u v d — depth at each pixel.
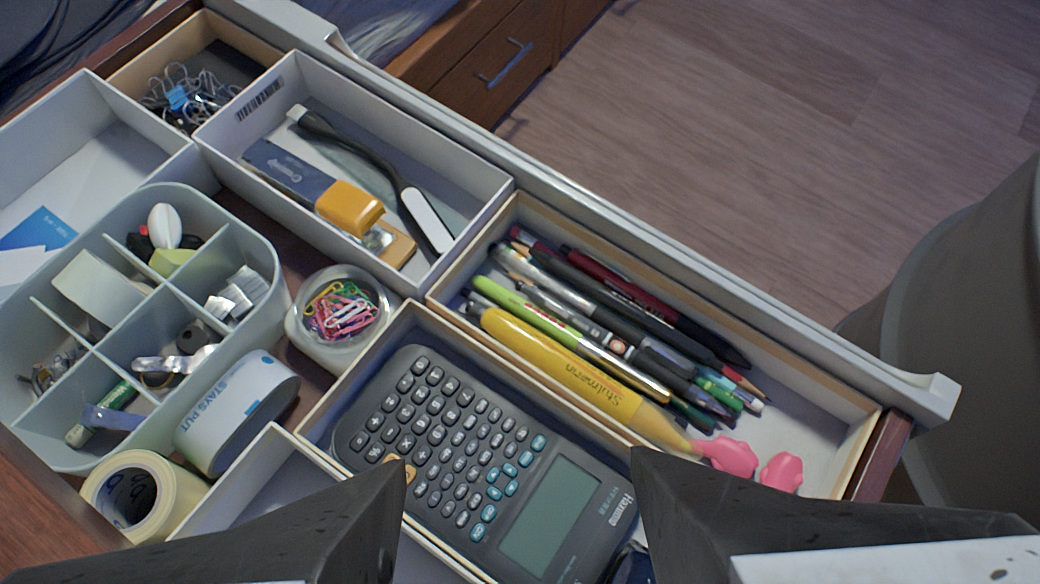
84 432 0.374
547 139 1.298
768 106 1.359
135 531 0.306
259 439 0.337
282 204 0.418
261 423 0.387
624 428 0.360
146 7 0.658
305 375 0.406
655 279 0.409
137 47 0.474
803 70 1.409
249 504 0.368
